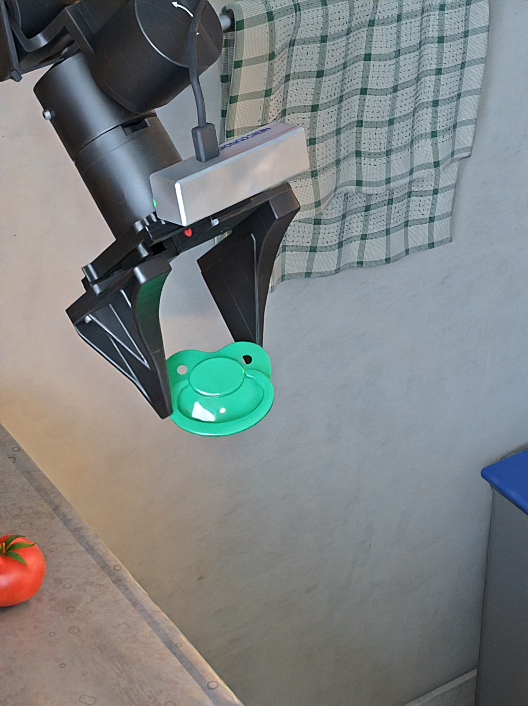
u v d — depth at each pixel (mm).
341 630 1943
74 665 1033
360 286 1645
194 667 1033
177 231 790
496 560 1929
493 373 1864
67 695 1008
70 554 1135
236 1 1363
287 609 1853
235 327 890
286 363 1636
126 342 833
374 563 1913
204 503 1669
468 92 1482
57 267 1391
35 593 1096
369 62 1384
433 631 2073
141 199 809
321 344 1654
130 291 800
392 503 1873
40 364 1435
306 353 1647
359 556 1887
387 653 2032
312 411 1700
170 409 846
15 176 1316
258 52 1296
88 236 1394
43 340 1423
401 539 1922
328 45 1338
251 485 1700
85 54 791
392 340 1721
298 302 1600
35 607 1083
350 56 1370
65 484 1531
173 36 764
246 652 1847
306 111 1366
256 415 853
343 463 1778
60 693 1010
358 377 1718
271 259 853
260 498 1720
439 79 1445
